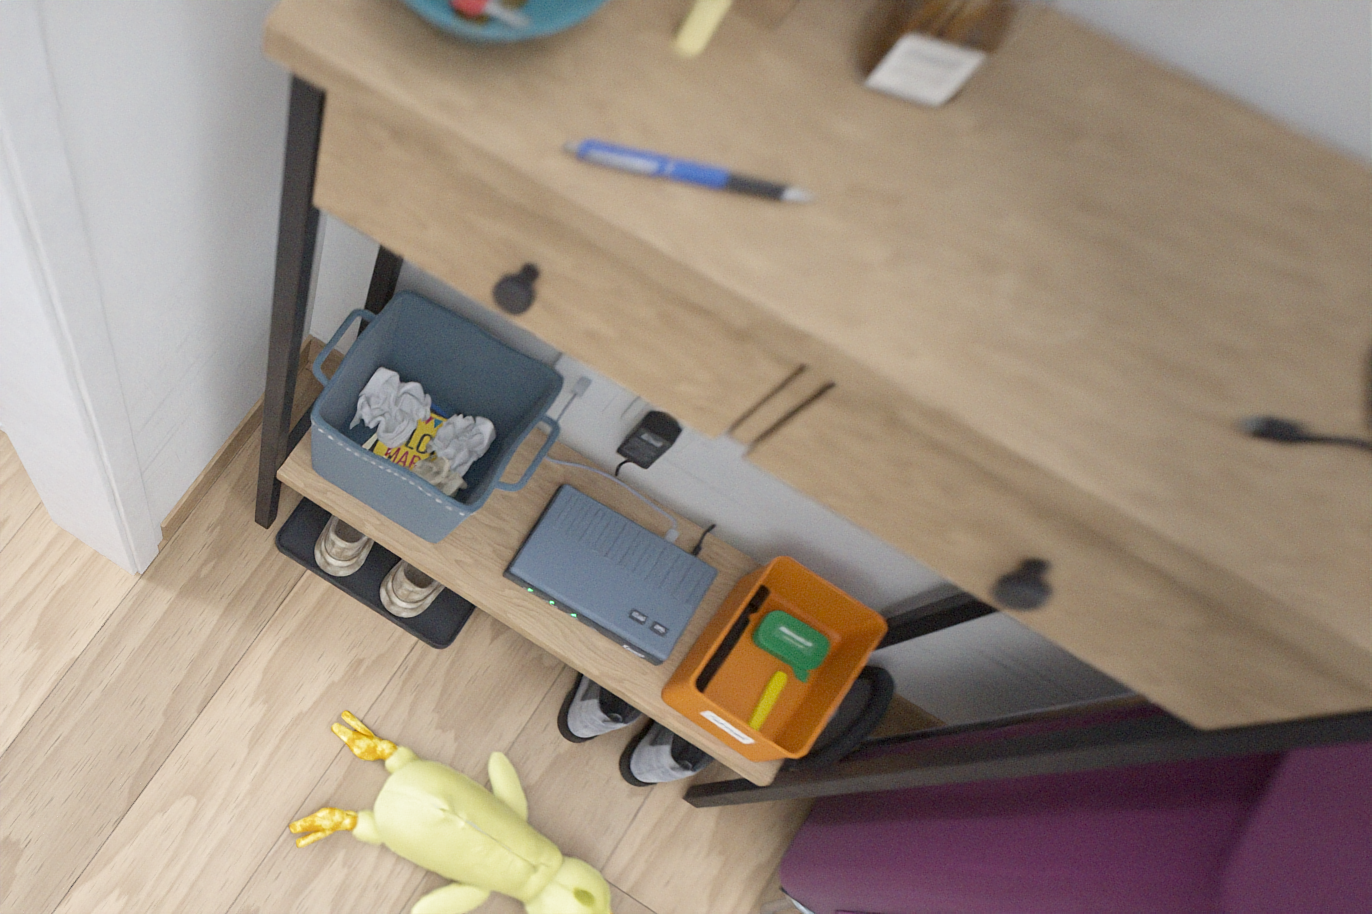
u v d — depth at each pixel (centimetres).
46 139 53.1
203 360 100.1
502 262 58.1
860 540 99.1
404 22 51.6
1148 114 50.1
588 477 110.0
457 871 112.4
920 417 48.0
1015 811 80.7
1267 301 47.7
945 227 48.7
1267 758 62.9
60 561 129.2
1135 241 48.5
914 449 51.4
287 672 125.7
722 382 55.6
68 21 50.0
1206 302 47.7
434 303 98.5
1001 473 47.9
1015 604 53.0
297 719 124.3
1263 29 48.5
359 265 110.5
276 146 82.7
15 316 70.3
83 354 73.3
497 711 124.4
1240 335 47.3
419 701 124.8
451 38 51.4
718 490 106.1
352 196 61.2
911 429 50.4
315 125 57.8
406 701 124.8
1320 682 48.5
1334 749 61.5
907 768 81.4
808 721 98.9
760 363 52.7
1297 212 48.8
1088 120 50.1
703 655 99.4
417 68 51.0
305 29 51.6
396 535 108.6
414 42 51.4
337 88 52.7
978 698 109.9
